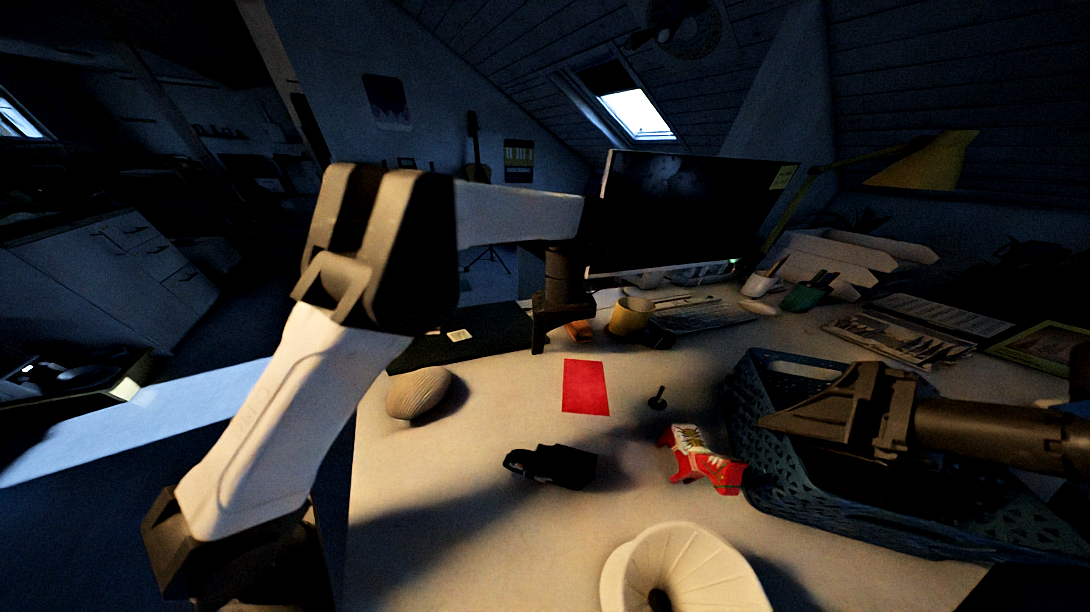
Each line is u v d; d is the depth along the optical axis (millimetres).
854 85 1082
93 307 1269
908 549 284
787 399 468
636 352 573
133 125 5052
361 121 2377
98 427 1165
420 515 300
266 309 2041
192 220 2411
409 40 2155
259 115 5546
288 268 2719
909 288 1610
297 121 3602
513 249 3607
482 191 190
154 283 1587
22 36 3024
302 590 239
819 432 250
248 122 5556
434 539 282
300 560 250
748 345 615
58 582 761
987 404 198
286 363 171
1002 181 1180
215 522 166
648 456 373
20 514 891
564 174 3420
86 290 1241
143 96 4876
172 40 3311
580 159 3363
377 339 179
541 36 1637
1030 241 1181
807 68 1027
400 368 473
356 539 279
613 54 1617
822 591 262
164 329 1543
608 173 496
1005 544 215
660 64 1426
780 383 465
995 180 1193
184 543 163
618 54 1484
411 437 381
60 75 4443
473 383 475
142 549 830
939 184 525
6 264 1073
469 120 2589
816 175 796
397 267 151
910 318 756
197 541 164
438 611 238
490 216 207
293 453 187
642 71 1535
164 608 729
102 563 799
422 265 162
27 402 1114
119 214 1532
